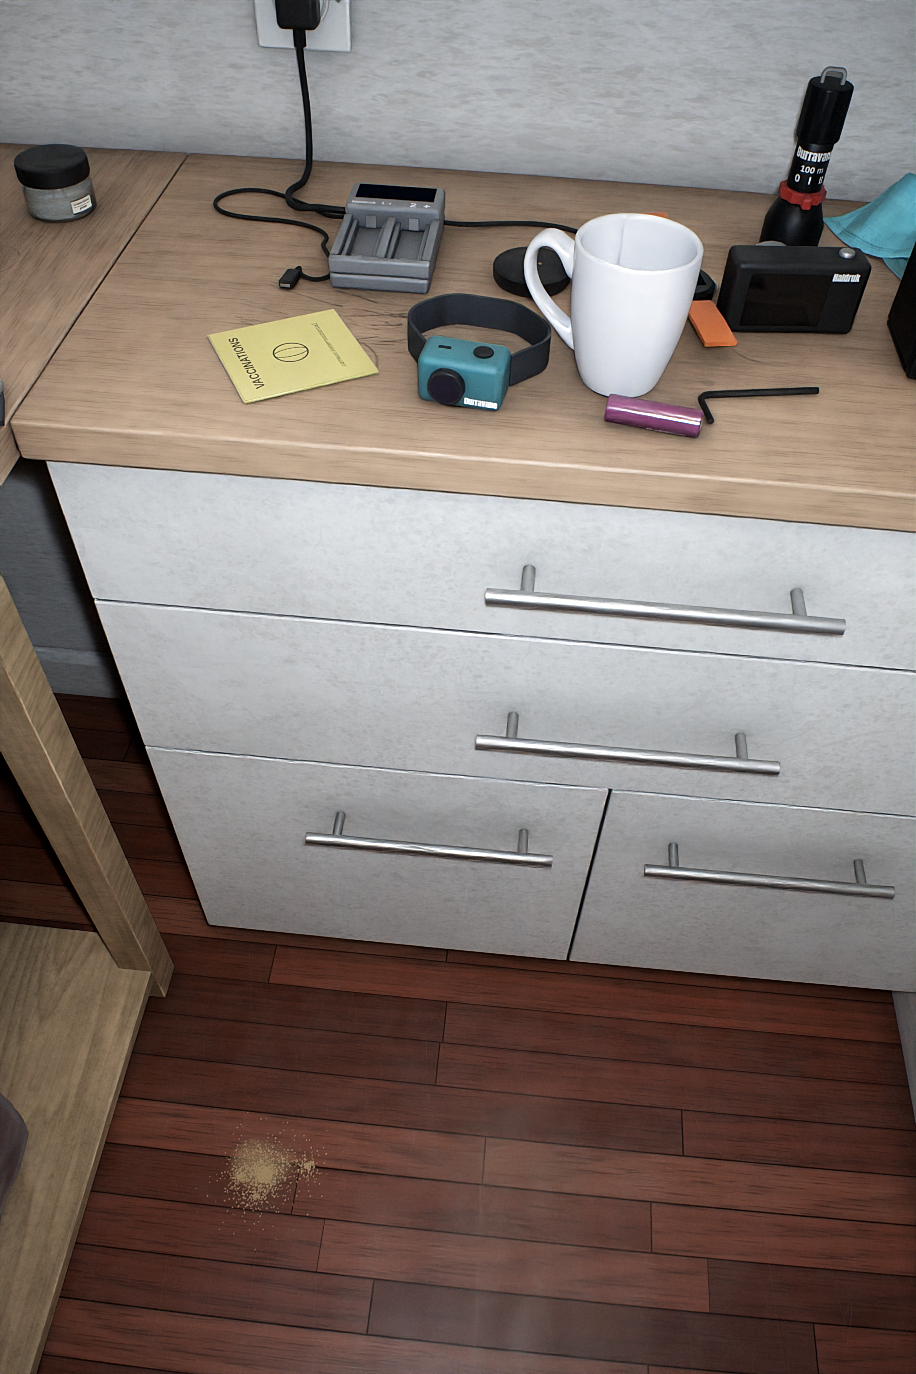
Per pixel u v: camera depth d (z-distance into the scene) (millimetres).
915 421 703
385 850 1006
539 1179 1171
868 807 941
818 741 873
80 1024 1192
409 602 789
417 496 707
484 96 903
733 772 918
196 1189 1151
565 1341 1064
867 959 1171
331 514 727
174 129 949
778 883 990
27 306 767
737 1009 1314
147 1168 1164
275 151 957
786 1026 1300
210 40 887
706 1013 1309
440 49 877
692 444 676
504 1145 1194
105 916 1131
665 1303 1090
